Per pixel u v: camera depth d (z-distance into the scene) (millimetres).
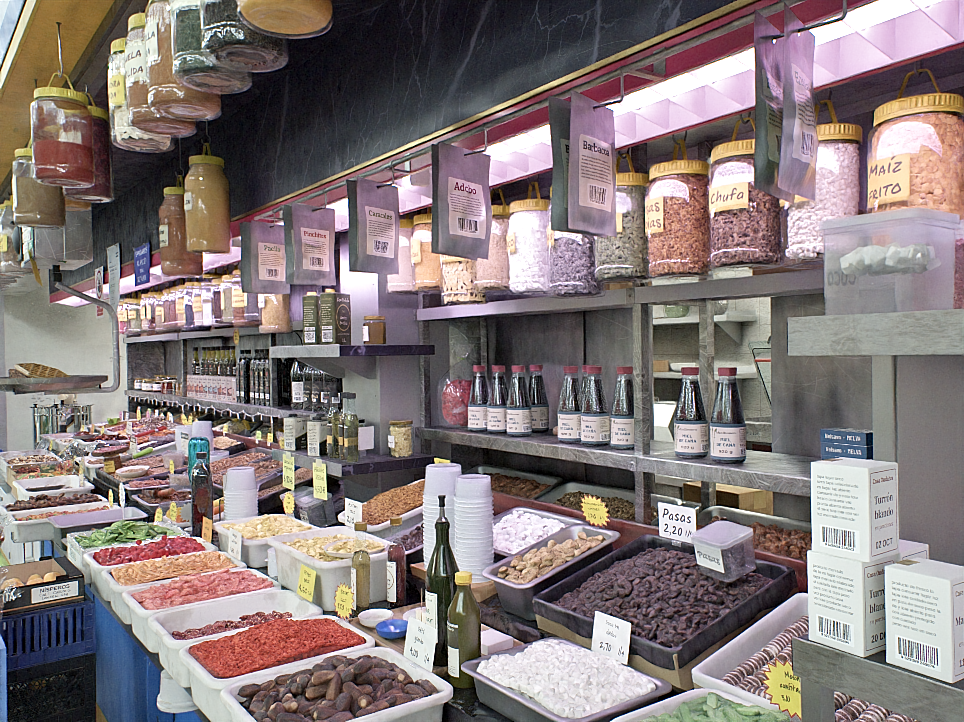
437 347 3049
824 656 849
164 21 1601
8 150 3459
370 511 2546
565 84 1497
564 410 2381
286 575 2276
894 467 858
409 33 1941
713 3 1226
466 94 1755
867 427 1917
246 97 2767
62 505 3609
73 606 2476
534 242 2024
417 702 1464
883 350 790
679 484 3987
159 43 1605
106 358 7792
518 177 1878
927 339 757
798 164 997
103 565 2496
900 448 949
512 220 2056
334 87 2276
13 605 2375
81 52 2359
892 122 1284
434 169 1576
